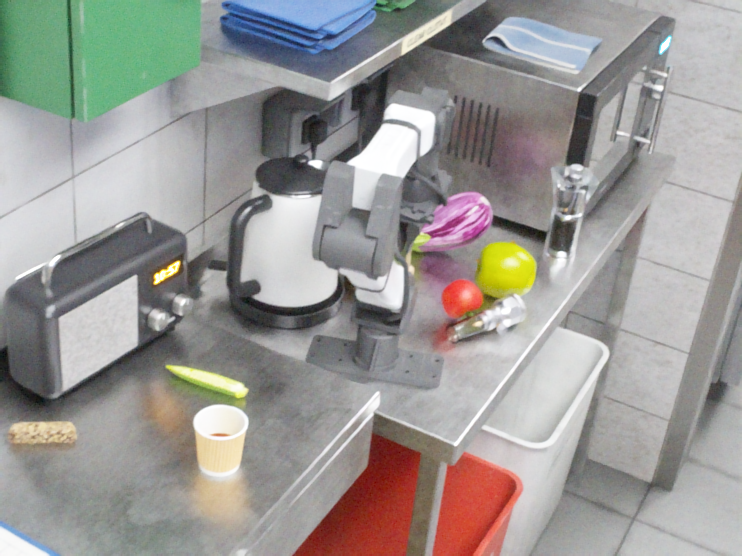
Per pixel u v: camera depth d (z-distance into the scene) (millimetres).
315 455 1455
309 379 1583
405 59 2111
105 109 1324
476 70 2055
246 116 1883
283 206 1740
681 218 2634
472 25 2192
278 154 1948
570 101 1997
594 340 2671
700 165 2560
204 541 1315
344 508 2496
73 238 1576
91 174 1566
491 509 2311
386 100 2167
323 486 1496
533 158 2077
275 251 1773
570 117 2010
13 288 1426
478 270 1944
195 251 1868
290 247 1767
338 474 1532
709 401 3303
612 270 2772
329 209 1437
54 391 1459
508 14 2263
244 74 1520
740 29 2395
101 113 1319
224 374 1575
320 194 1748
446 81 2091
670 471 2938
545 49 2104
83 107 1291
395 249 1583
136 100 1603
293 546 1469
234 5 1576
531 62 2062
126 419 1478
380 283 1555
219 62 1531
